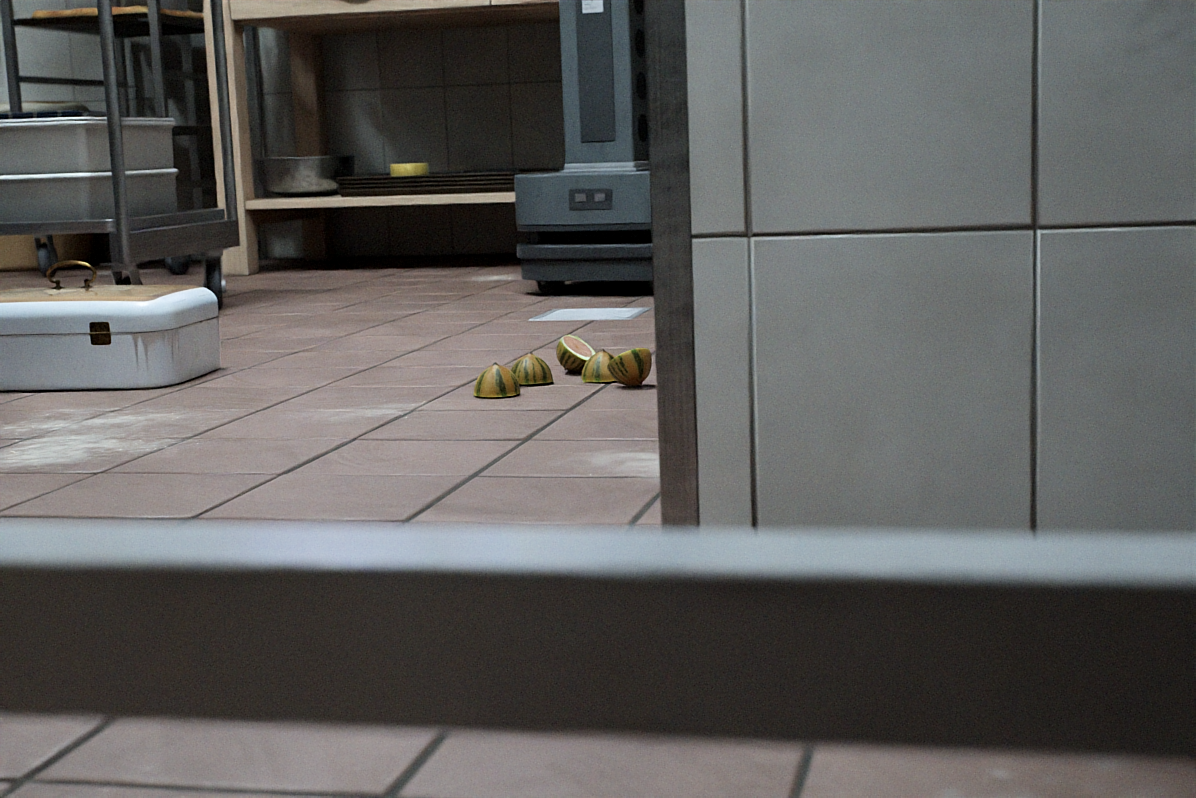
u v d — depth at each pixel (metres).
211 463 1.816
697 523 1.282
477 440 1.908
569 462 1.749
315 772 0.902
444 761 0.910
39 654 0.449
